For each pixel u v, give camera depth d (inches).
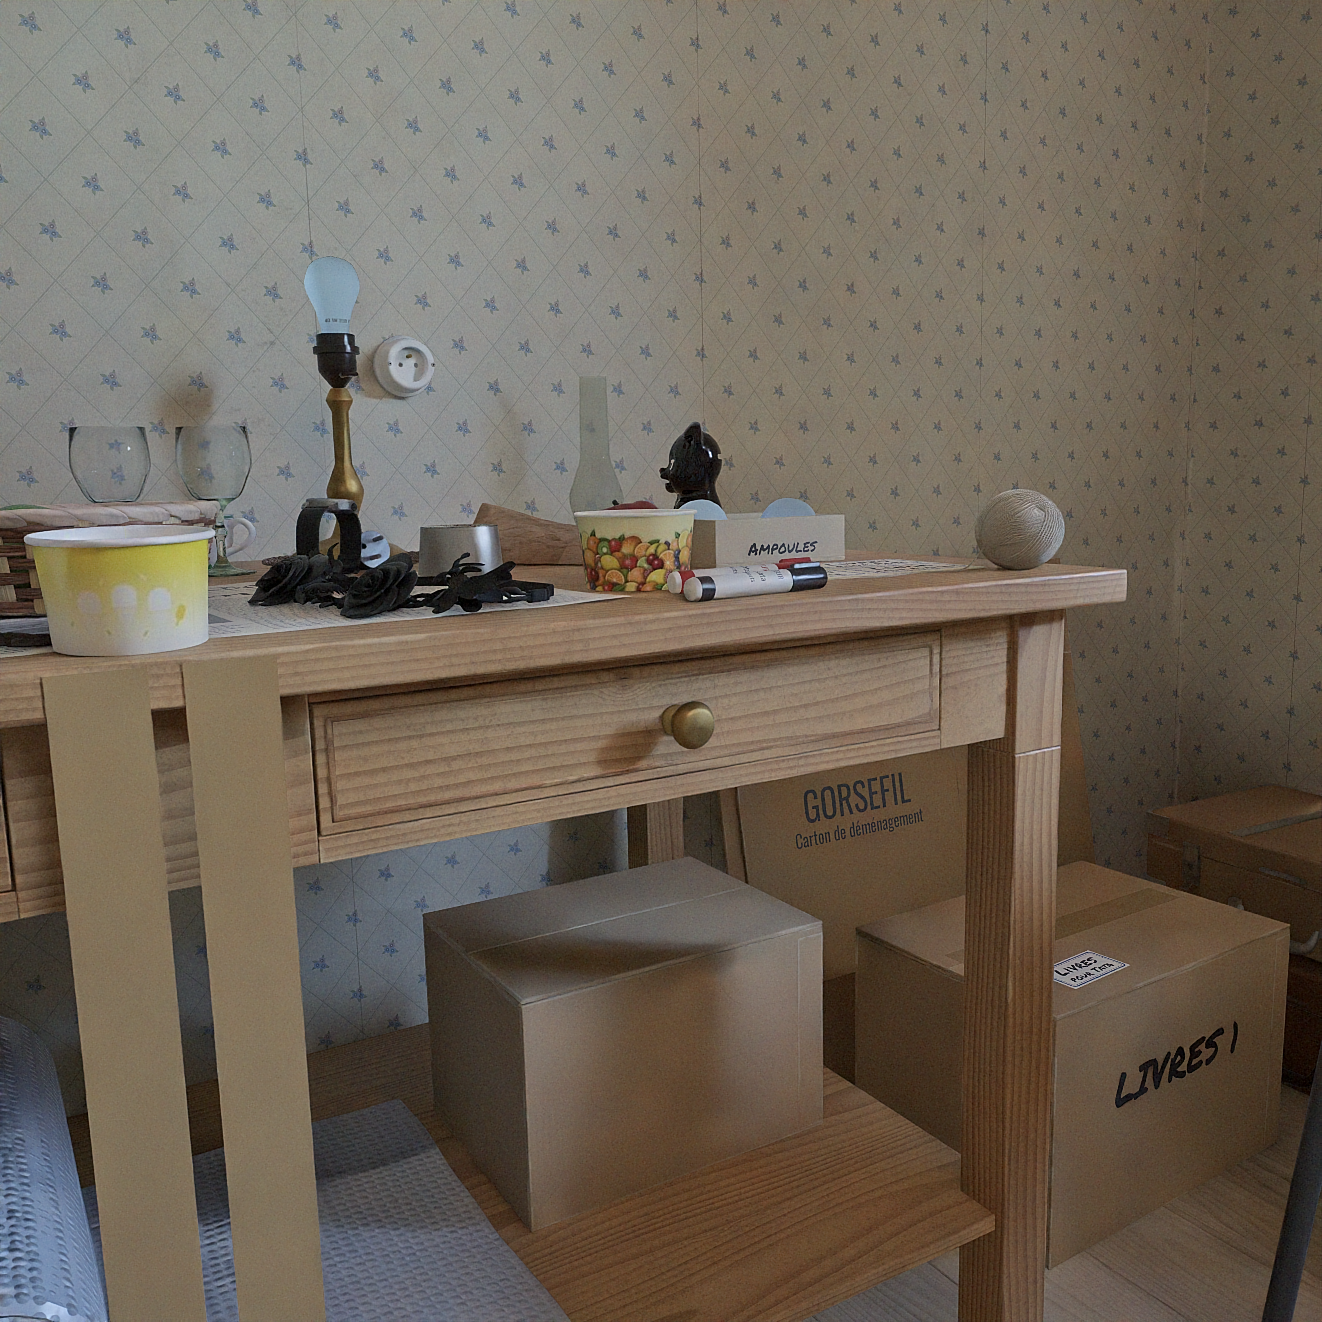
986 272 74.94
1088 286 79.75
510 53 57.55
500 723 30.12
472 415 58.79
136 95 49.62
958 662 38.06
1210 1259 53.07
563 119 59.35
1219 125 82.88
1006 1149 41.83
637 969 43.15
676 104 62.44
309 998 58.15
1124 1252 53.68
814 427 69.56
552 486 61.47
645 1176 44.42
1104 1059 52.94
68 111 48.44
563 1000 41.67
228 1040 25.93
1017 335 76.97
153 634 24.90
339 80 53.67
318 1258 27.62
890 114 69.62
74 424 49.92
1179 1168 57.28
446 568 41.73
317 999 58.37
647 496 64.41
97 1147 24.80
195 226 51.37
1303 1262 40.03
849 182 68.72
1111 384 82.06
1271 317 81.07
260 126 52.22
